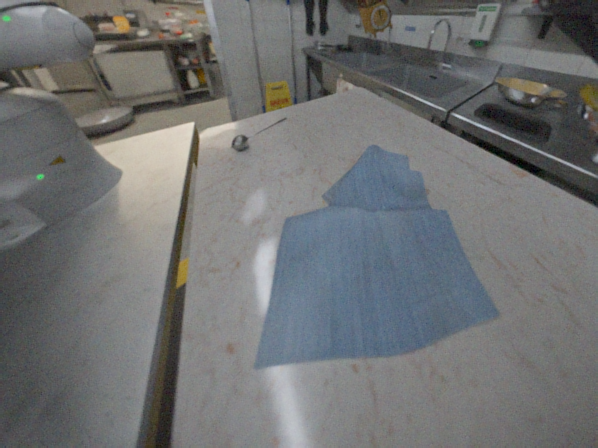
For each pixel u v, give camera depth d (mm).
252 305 205
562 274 245
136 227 305
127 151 464
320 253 239
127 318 216
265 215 297
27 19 244
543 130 609
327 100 719
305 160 415
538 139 560
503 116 764
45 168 294
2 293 229
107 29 2016
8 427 157
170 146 488
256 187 344
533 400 161
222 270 231
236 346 179
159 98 2174
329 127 544
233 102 1742
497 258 258
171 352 477
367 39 2039
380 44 1883
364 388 162
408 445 141
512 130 601
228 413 149
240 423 146
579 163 479
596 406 160
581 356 184
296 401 155
